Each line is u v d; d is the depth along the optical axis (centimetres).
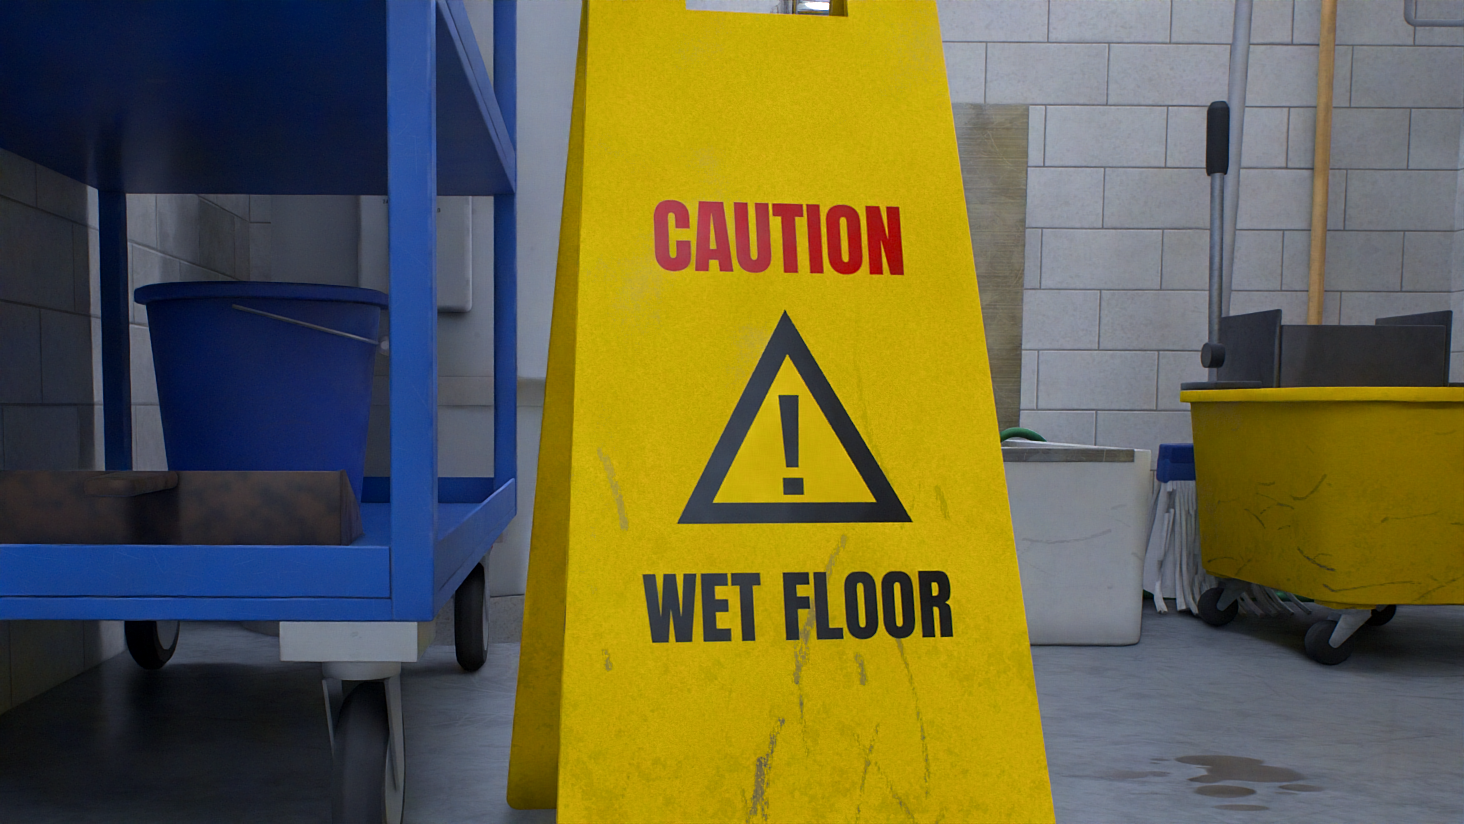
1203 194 237.8
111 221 159.0
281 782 114.7
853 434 82.8
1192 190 237.7
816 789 78.9
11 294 141.0
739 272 83.5
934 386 84.1
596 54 84.6
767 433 82.0
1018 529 181.3
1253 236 238.5
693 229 83.6
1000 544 83.0
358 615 82.8
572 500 79.7
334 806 86.0
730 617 79.9
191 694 149.4
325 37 92.2
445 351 182.4
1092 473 180.7
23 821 103.6
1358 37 235.9
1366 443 163.0
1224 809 108.6
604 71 84.5
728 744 78.6
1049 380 240.1
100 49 95.7
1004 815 80.3
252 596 82.6
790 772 78.9
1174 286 239.0
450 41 93.1
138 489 93.5
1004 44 235.3
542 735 105.1
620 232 82.9
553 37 186.6
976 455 83.8
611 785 77.3
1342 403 163.3
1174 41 235.6
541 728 104.9
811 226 84.7
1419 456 163.1
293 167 142.6
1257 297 239.4
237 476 103.6
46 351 149.9
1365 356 187.2
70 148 132.7
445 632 180.4
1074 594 182.2
